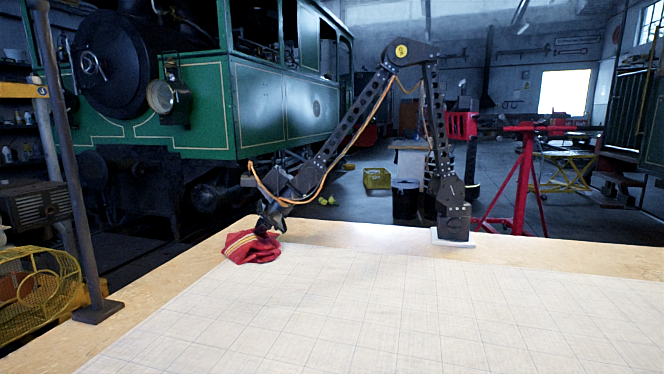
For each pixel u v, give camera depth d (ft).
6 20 14.782
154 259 8.838
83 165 9.219
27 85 5.192
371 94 2.776
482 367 1.508
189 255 2.783
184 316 1.925
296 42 15.658
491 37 48.590
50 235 4.669
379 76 2.652
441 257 2.676
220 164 9.273
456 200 2.840
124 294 2.182
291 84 12.215
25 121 15.127
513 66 49.480
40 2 1.558
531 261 2.582
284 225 2.883
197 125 9.287
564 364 1.519
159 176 10.186
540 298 2.060
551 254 2.704
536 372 1.474
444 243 2.910
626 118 11.088
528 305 1.987
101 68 9.189
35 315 4.201
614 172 12.316
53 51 1.635
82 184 17.100
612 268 2.448
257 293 2.164
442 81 53.108
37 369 1.538
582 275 2.342
